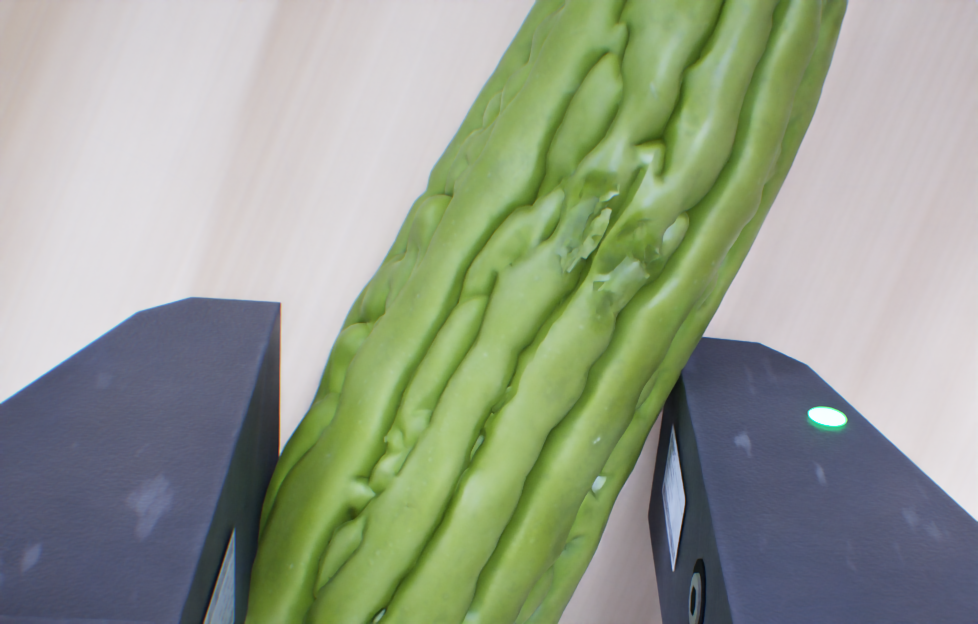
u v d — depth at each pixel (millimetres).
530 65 161
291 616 165
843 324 199
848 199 197
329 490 164
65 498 139
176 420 153
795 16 155
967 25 196
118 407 154
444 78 191
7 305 190
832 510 151
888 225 198
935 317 200
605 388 162
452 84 192
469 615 166
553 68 156
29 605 124
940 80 197
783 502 151
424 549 163
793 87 158
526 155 158
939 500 155
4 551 131
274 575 166
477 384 159
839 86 196
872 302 199
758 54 154
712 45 153
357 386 164
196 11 188
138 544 133
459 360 161
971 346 201
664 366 171
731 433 162
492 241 159
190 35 188
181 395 157
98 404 154
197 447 148
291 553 165
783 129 159
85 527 135
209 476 144
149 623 113
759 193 161
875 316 199
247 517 162
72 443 147
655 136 155
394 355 162
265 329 172
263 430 171
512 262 159
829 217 197
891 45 196
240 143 190
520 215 158
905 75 196
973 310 200
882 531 149
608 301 159
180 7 188
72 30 187
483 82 192
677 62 152
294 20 189
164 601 127
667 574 173
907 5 195
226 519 147
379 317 170
